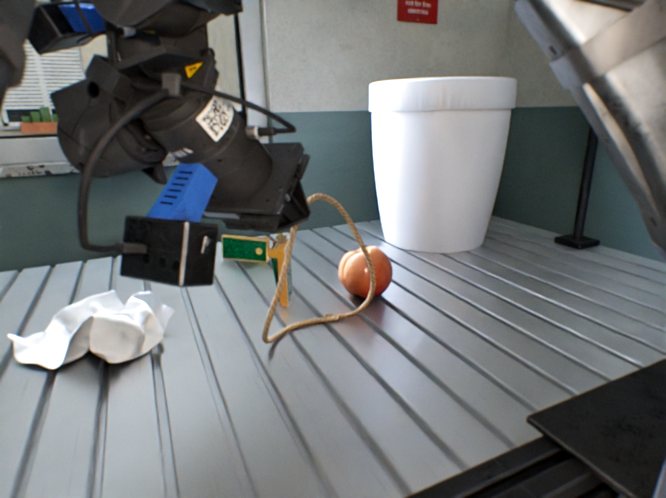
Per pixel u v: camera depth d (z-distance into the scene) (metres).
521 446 0.307
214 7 0.301
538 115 1.401
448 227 0.815
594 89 0.231
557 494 0.271
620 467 0.280
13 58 0.169
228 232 1.199
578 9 0.214
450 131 0.744
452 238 0.827
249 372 0.470
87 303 0.569
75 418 0.404
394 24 1.261
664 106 0.216
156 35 0.417
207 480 0.333
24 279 0.751
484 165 0.780
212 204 0.379
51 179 0.977
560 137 1.344
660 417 0.324
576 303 0.618
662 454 0.290
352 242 0.923
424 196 0.797
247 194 0.363
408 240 0.854
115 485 0.330
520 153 1.486
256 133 0.337
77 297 0.676
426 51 1.335
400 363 0.481
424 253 0.844
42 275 0.768
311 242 0.929
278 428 0.386
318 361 0.488
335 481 0.330
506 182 1.559
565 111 1.316
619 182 1.207
